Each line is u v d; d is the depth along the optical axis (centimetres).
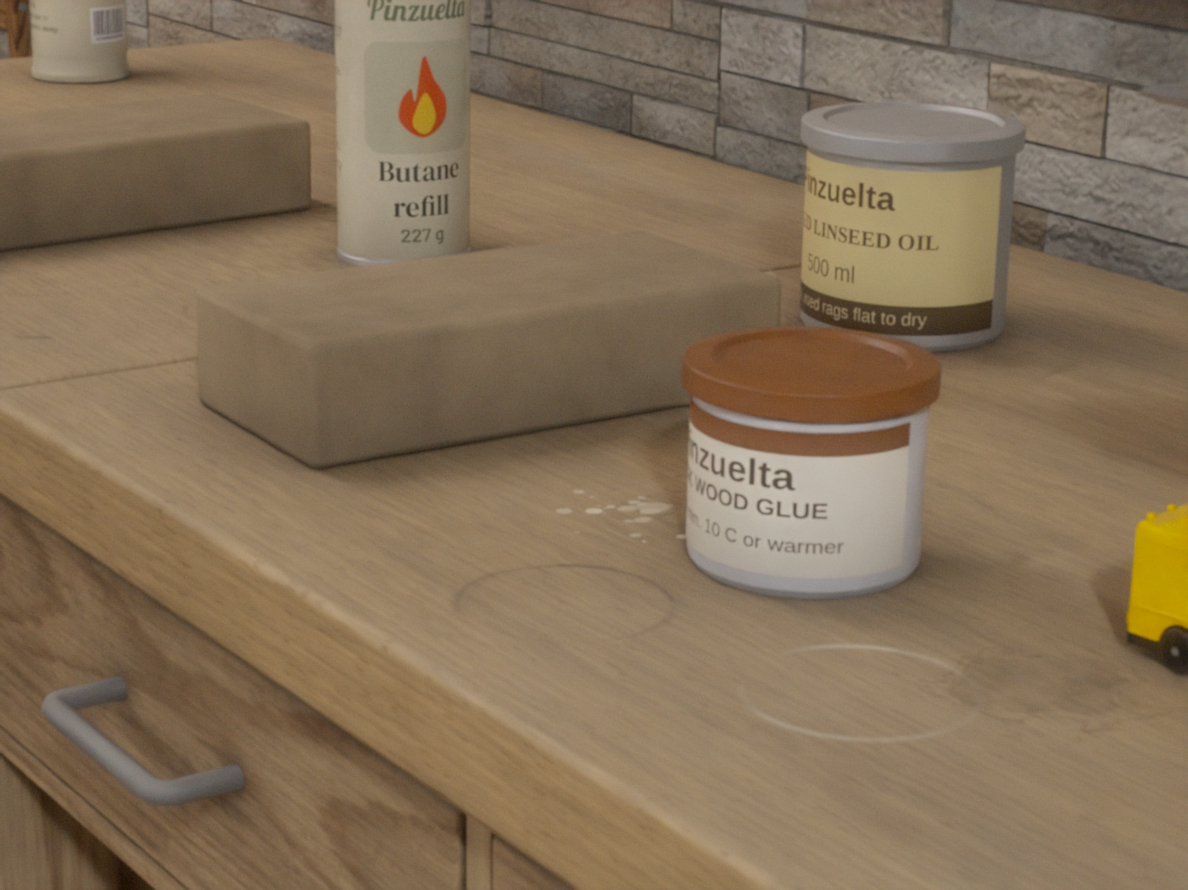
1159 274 129.6
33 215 129.8
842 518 83.8
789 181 152.8
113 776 96.0
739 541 84.8
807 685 77.8
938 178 111.9
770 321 106.7
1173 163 128.1
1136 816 69.5
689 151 160.8
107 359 110.9
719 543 85.4
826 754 73.0
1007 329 118.6
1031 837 68.2
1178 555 78.4
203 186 135.4
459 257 108.7
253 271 126.6
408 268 106.6
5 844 119.8
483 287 103.8
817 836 68.0
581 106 169.5
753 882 66.1
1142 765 72.7
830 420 82.4
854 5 145.4
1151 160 129.3
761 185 148.8
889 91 144.6
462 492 94.6
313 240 133.3
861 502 83.9
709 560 86.1
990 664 79.7
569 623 82.3
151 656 100.3
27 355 111.3
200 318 103.0
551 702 76.2
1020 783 71.4
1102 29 130.7
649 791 70.4
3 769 118.7
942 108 119.3
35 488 102.6
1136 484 97.0
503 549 88.8
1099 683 78.4
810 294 116.6
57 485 100.7
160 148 133.3
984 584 86.4
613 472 97.2
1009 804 70.1
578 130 164.2
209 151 135.1
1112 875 66.1
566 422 102.4
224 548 89.2
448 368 98.6
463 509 92.8
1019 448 101.1
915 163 111.8
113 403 104.6
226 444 99.7
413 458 98.4
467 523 91.3
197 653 96.6
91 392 106.1
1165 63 127.3
